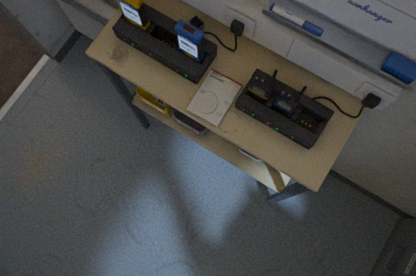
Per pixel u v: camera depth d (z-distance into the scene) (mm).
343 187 1898
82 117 2013
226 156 1520
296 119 1054
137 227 1876
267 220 1870
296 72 1105
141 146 1969
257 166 1508
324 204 1881
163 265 1833
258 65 1113
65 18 1930
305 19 865
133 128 1993
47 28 1852
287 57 1035
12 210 1910
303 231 1854
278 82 1030
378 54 842
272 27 948
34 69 2079
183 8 1161
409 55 816
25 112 2026
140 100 1583
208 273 1820
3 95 2050
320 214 1871
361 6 769
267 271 1816
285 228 1859
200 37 937
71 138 1988
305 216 1870
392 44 815
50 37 1908
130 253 1849
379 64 836
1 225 1894
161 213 1889
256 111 1026
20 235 1881
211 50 1051
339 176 1861
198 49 987
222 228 1865
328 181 1907
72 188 1928
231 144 1531
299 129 1012
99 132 1992
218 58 1121
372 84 921
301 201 1887
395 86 905
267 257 1830
